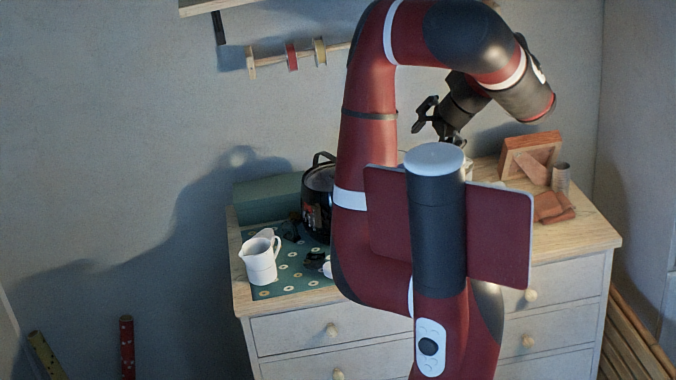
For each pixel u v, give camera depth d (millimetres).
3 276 2200
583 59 1797
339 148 1227
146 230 2102
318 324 1679
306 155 1965
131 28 1793
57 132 1946
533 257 1553
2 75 1864
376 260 1205
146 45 1815
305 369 1753
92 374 2402
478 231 1008
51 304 2252
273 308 1639
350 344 1709
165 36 1802
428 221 992
